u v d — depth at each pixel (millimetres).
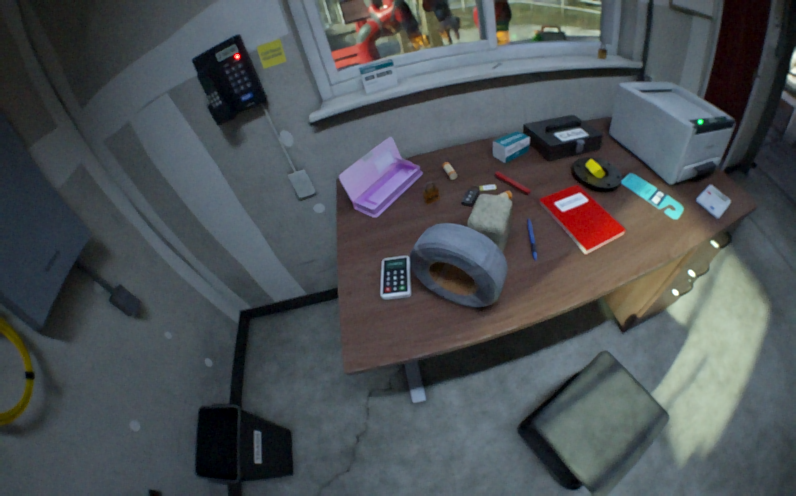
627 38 782
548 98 930
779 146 1560
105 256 680
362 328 598
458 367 1190
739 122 1110
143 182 820
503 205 611
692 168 622
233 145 842
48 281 375
